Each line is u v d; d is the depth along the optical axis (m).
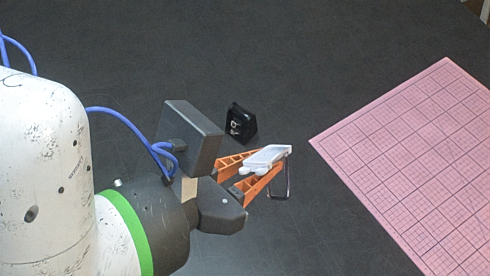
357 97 1.172
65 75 1.239
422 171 1.033
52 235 0.386
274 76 1.222
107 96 1.191
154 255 0.489
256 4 1.406
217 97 1.181
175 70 1.243
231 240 0.945
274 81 1.211
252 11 1.386
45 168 0.361
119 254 0.461
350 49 1.279
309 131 1.110
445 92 1.173
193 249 0.935
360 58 1.257
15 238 0.374
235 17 1.371
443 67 1.226
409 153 1.063
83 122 0.387
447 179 1.019
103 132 1.120
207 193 0.578
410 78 1.209
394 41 1.295
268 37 1.315
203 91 1.195
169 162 0.531
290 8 1.391
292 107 1.157
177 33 1.333
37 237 0.380
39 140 0.353
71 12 1.399
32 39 1.329
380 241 0.938
